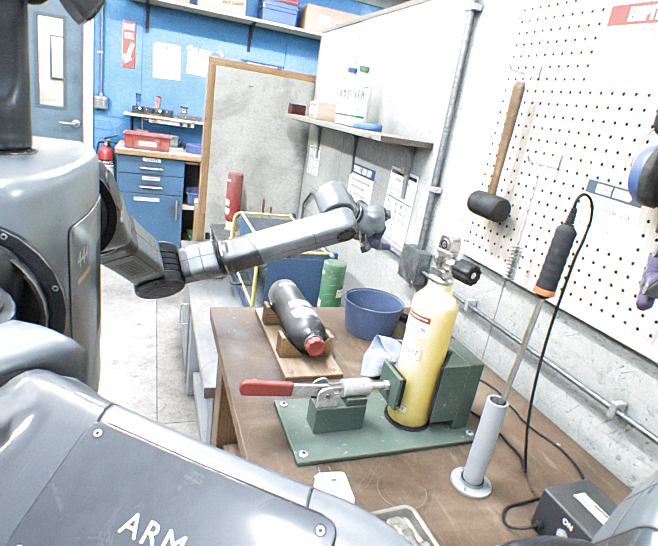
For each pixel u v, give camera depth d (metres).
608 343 0.862
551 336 0.990
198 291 1.972
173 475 0.179
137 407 2.140
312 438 0.798
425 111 1.488
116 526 0.168
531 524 0.694
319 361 1.042
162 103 4.062
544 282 0.644
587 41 0.892
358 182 1.958
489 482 0.762
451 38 1.363
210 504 0.172
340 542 0.164
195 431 2.052
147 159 3.637
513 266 1.004
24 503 0.174
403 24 1.636
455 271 0.758
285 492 0.177
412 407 0.847
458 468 0.785
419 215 1.505
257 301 1.942
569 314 0.948
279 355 1.029
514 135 1.077
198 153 3.847
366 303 1.317
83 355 0.257
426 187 1.419
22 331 0.243
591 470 0.836
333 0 4.226
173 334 2.834
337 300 1.645
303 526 0.167
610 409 0.819
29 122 0.428
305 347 0.995
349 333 1.227
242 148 2.550
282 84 2.501
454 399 0.853
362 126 1.600
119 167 3.590
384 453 0.795
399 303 1.264
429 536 0.621
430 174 1.452
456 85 1.301
